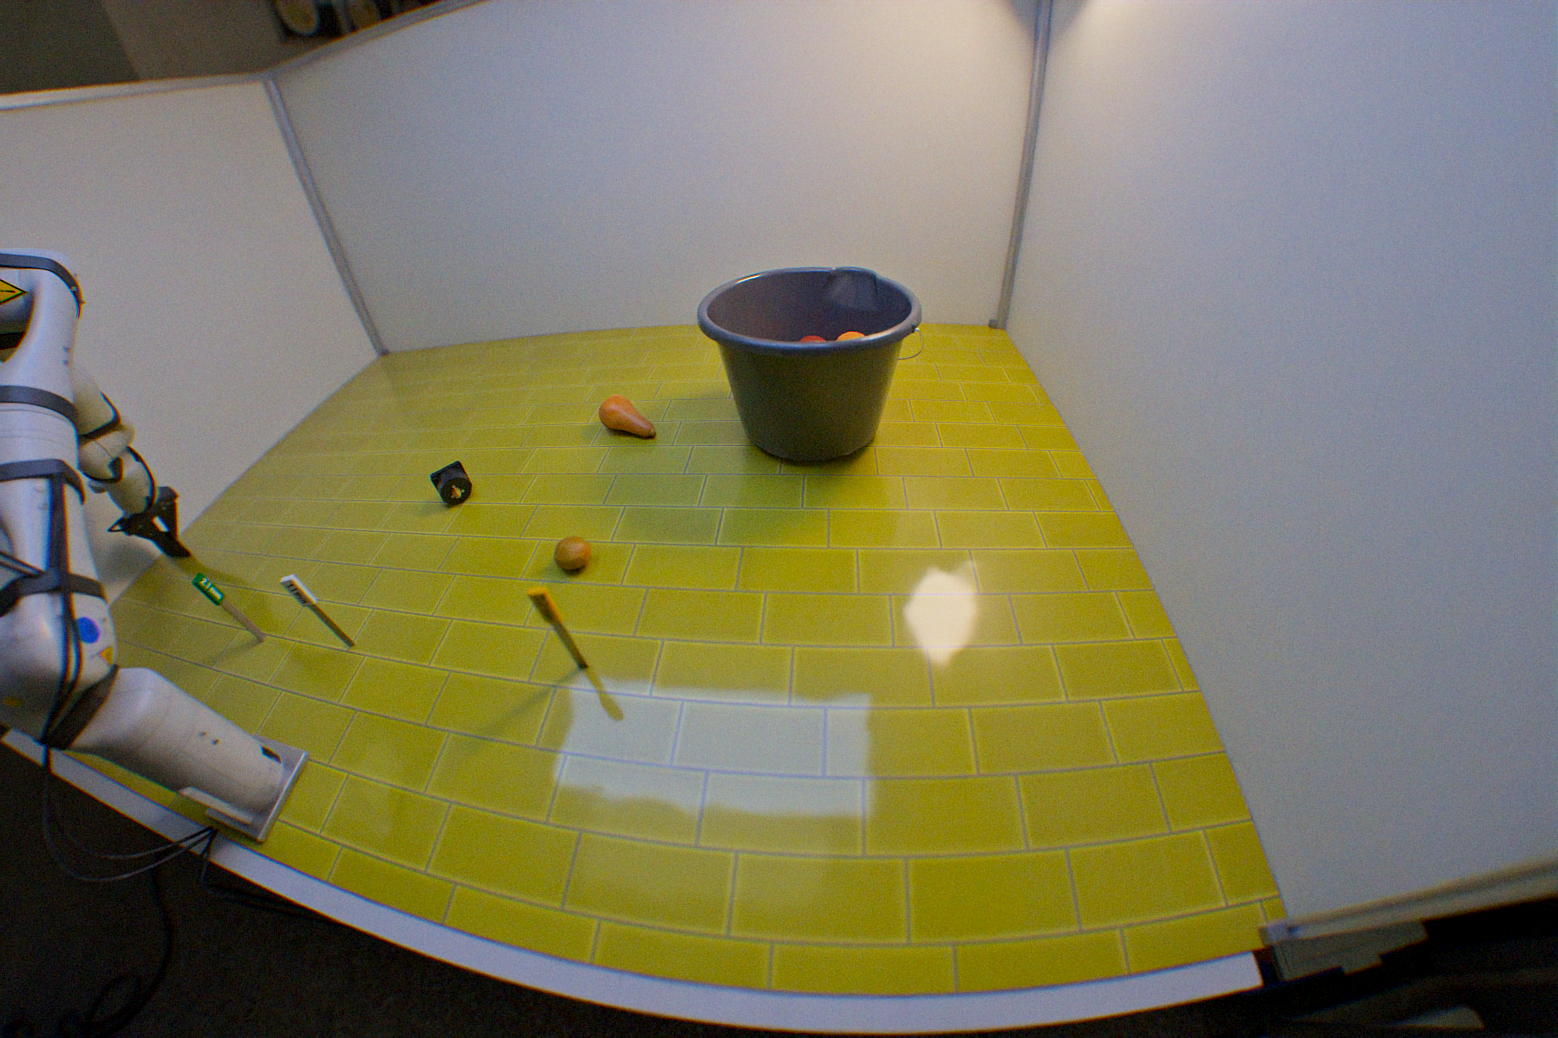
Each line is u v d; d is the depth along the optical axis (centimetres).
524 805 45.5
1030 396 99.2
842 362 68.3
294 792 43.7
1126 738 47.5
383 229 113.0
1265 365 41.4
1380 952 56.8
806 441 79.6
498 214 111.9
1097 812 42.2
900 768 48.1
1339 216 30.1
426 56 85.0
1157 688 51.3
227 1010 70.3
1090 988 31.0
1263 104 35.4
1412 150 22.6
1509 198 17.3
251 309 93.3
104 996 64.9
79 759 41.9
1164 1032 71.2
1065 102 76.9
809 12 81.4
